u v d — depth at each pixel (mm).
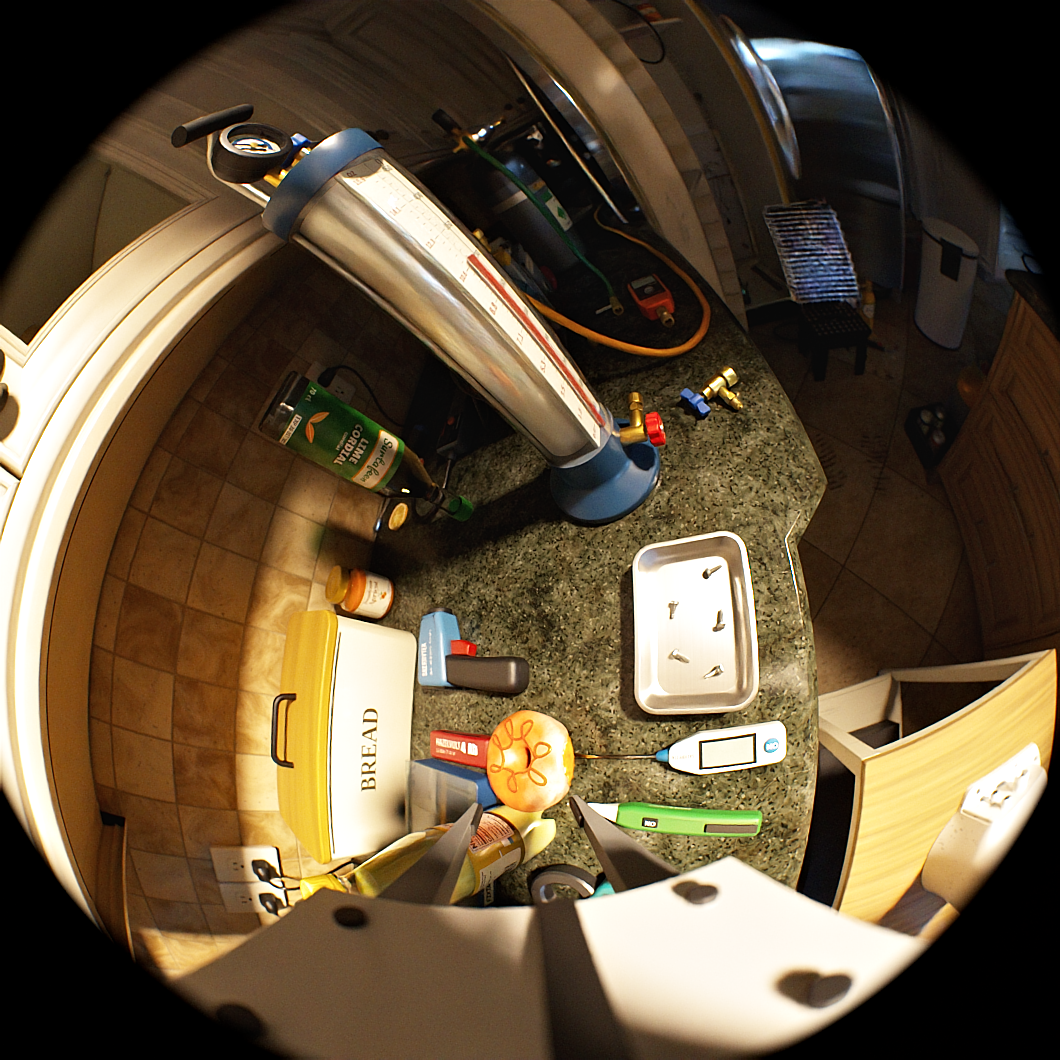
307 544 500
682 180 447
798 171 416
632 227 556
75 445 64
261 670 378
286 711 347
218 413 378
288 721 335
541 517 397
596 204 874
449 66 363
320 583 506
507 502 439
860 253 594
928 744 112
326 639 328
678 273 402
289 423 257
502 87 491
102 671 158
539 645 335
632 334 422
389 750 349
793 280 770
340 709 316
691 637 245
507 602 380
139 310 86
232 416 401
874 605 651
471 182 430
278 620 426
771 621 216
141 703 197
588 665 297
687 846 172
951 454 412
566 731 257
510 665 308
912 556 590
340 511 569
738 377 303
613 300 455
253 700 351
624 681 271
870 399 796
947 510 507
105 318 63
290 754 309
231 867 176
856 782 171
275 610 426
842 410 878
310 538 507
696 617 248
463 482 513
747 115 329
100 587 179
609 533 336
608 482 321
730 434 291
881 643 595
